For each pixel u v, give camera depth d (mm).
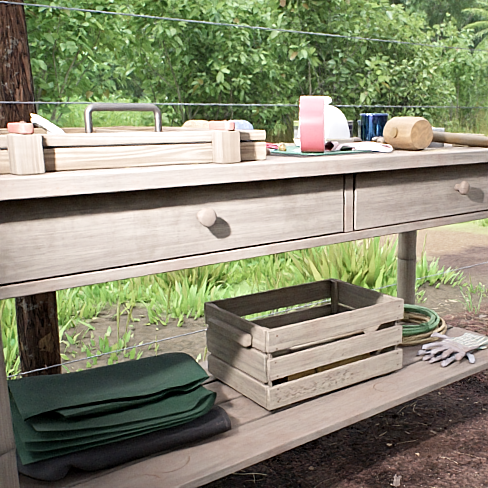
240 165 1175
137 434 1274
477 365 1836
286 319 1872
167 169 1084
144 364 1475
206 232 1200
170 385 1366
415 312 2204
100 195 1060
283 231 1316
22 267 999
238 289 3360
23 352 1807
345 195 1413
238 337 1541
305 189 1336
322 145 1413
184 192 1158
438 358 1853
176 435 1335
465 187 1628
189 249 1183
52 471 1178
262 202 1271
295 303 1882
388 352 1747
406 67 14659
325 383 1618
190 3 12077
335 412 1546
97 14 10289
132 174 1045
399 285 2332
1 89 1659
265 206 1277
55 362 1845
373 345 1698
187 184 1111
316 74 13998
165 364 1473
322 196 1369
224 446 1388
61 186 975
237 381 1623
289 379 1603
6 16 1629
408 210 1550
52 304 1815
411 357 1894
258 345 1520
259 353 1523
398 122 1592
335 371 1631
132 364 1476
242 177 1181
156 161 1132
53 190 969
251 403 1592
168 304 2975
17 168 956
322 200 1370
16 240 987
